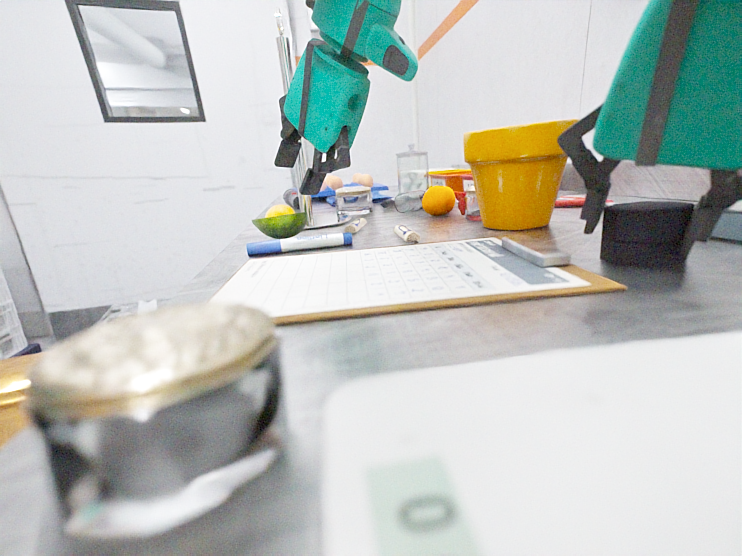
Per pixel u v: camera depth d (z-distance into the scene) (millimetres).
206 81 2237
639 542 107
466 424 150
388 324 290
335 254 507
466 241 521
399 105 2460
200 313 175
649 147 330
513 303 312
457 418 153
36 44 2122
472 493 121
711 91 299
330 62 504
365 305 321
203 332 157
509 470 128
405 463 133
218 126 2291
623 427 145
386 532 111
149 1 2133
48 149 2219
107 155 2255
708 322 263
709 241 441
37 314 2445
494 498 119
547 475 126
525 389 168
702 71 297
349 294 350
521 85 1301
